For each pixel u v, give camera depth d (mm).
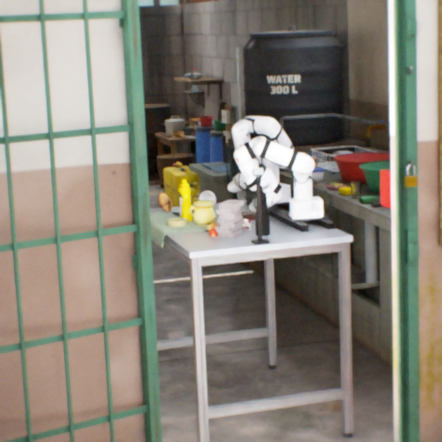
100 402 3553
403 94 3679
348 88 7873
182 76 12762
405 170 3717
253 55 7517
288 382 5397
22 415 3490
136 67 3328
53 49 3320
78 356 3507
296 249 4442
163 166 10680
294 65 7388
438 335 3851
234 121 8494
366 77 7531
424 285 3802
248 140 4957
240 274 7707
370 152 6742
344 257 4511
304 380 5417
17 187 3362
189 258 4354
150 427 3539
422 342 3838
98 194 3320
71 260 3447
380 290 5620
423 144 3709
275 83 7441
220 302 6969
